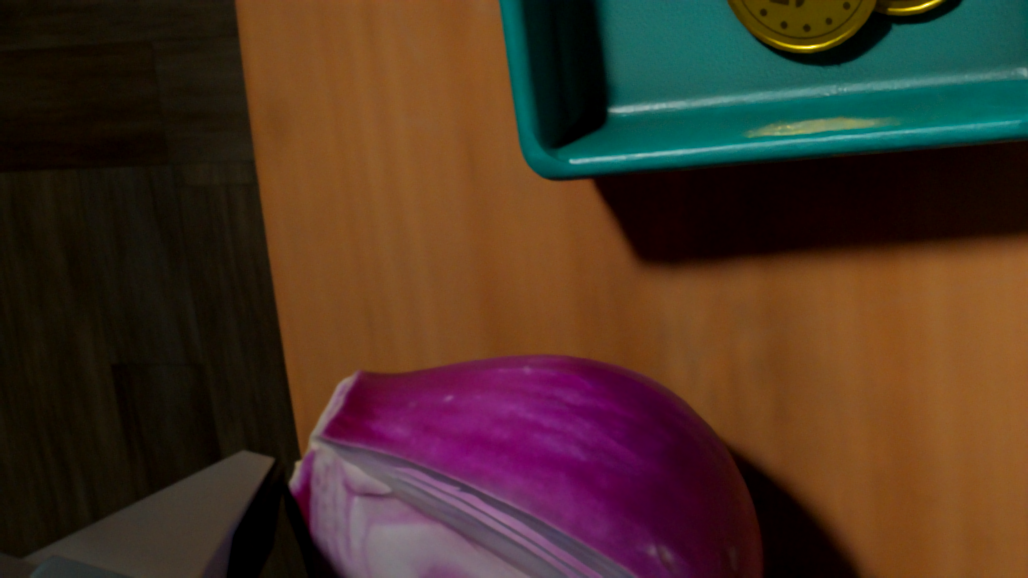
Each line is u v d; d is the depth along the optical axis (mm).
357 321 275
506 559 237
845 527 279
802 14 249
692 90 256
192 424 1241
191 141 1177
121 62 1164
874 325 269
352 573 233
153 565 186
